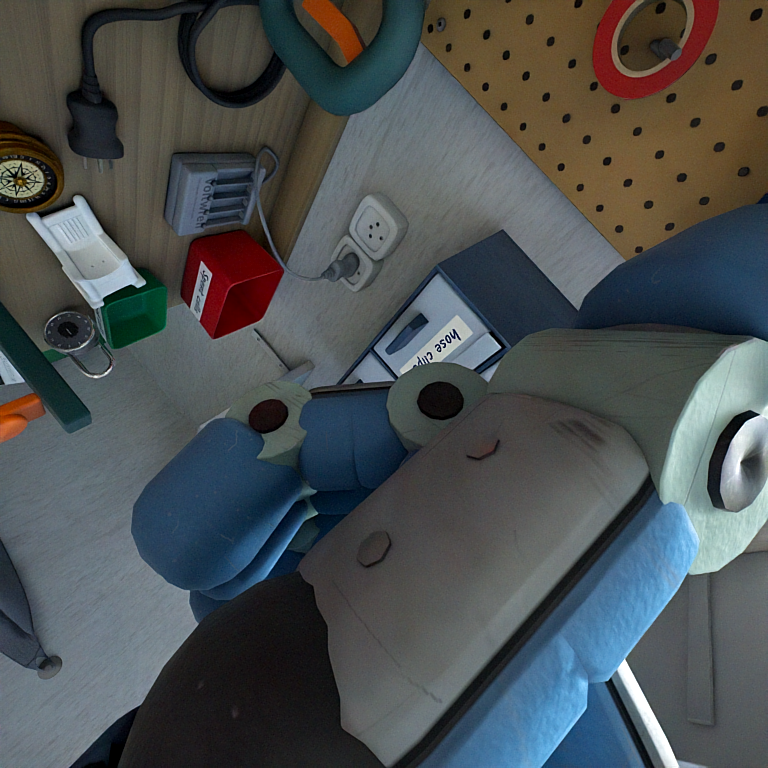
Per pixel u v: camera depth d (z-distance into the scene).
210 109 0.366
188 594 1.022
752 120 0.255
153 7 0.273
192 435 1.225
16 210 0.293
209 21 0.284
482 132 0.370
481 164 0.383
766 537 0.388
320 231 0.546
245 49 0.344
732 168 0.270
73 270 0.349
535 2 0.290
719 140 0.267
